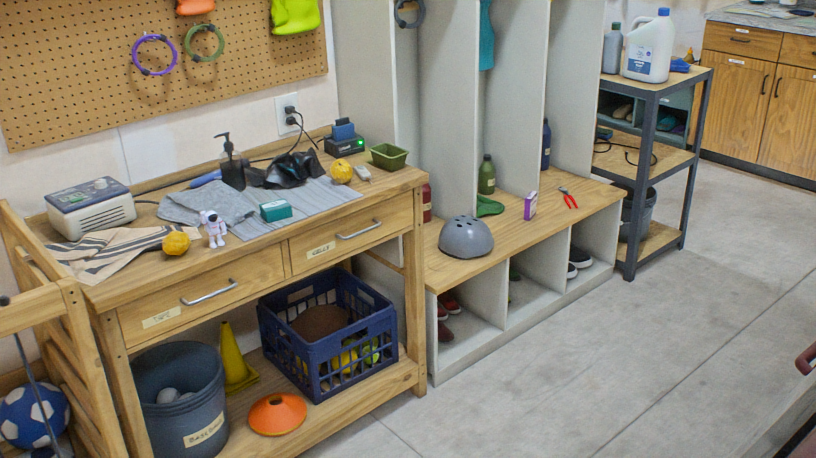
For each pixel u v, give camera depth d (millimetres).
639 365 2810
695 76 3081
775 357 2830
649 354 2868
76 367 1827
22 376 2130
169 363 2322
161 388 2336
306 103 2496
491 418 2576
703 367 2790
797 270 3382
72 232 1892
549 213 2979
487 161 3092
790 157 4042
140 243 1902
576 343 2943
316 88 2502
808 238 3642
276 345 2539
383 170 2288
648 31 2921
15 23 1807
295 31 2267
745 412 2568
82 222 1902
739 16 4035
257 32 2257
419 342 2557
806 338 2930
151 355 2277
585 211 2986
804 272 3365
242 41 2233
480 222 2686
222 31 2179
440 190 2909
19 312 1498
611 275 3353
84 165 2063
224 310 1948
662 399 2639
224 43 2129
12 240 1960
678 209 3960
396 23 2624
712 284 3297
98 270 1778
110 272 1774
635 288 3286
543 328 3038
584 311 3138
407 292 2497
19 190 1969
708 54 4210
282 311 2746
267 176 2158
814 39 3750
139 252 1836
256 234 1929
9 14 1791
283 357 2522
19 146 1910
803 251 3532
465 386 2730
